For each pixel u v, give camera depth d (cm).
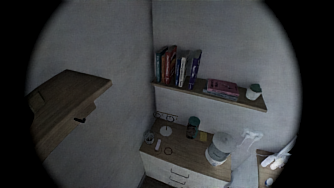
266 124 93.3
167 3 69.5
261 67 71.1
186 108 115.7
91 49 42.8
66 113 21.3
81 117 35.2
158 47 89.4
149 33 80.3
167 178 130.9
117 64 58.7
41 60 27.8
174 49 77.3
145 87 95.3
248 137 101.1
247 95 73.4
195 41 77.6
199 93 77.4
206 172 92.9
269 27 56.9
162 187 147.6
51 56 30.3
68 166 43.1
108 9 44.3
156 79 89.8
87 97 25.0
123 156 87.6
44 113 21.0
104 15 43.5
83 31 37.6
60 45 31.9
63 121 20.4
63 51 33.3
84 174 52.5
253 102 71.2
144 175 152.6
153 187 147.4
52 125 19.0
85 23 37.3
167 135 118.9
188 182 116.3
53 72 32.0
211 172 92.8
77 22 34.6
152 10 75.0
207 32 71.7
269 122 91.1
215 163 93.3
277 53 62.6
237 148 123.4
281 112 82.0
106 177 71.3
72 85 28.4
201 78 91.7
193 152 106.3
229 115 102.4
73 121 32.7
